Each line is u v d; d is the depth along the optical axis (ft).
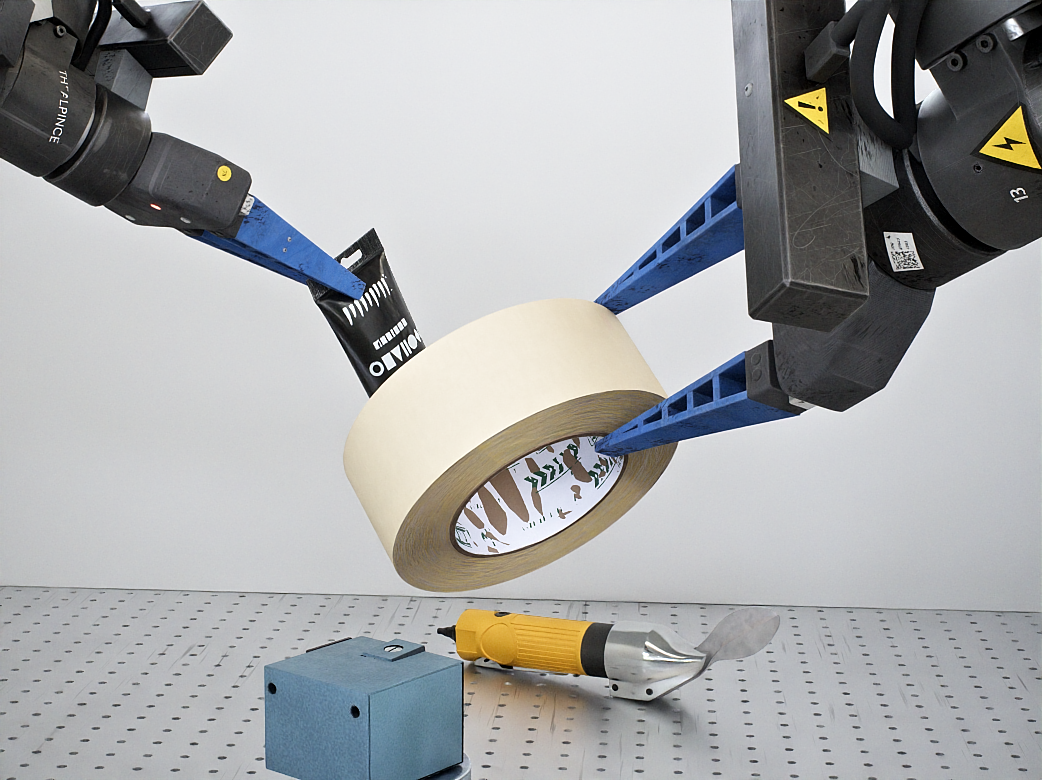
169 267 5.385
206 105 5.308
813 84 1.986
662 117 5.223
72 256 5.401
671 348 5.317
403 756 3.214
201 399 5.437
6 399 5.478
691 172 5.240
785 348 2.159
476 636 4.759
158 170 3.212
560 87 5.230
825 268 1.894
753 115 2.000
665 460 2.628
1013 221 1.973
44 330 5.439
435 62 5.244
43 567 5.547
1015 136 1.908
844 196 1.940
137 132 3.213
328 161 5.307
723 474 5.361
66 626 5.152
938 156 1.981
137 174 3.216
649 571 5.419
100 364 5.442
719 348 5.308
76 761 4.115
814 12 2.028
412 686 3.214
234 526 5.487
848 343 2.107
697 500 5.378
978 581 5.355
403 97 5.265
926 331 5.259
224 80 5.294
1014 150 1.914
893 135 1.997
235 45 5.277
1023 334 5.241
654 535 5.402
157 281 5.394
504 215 5.295
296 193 5.327
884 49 5.152
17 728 4.325
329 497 5.453
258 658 4.873
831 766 4.116
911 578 5.367
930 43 1.941
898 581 5.371
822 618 5.287
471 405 2.369
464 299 5.338
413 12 5.228
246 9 5.259
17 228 5.400
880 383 2.153
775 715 4.452
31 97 3.079
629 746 4.233
